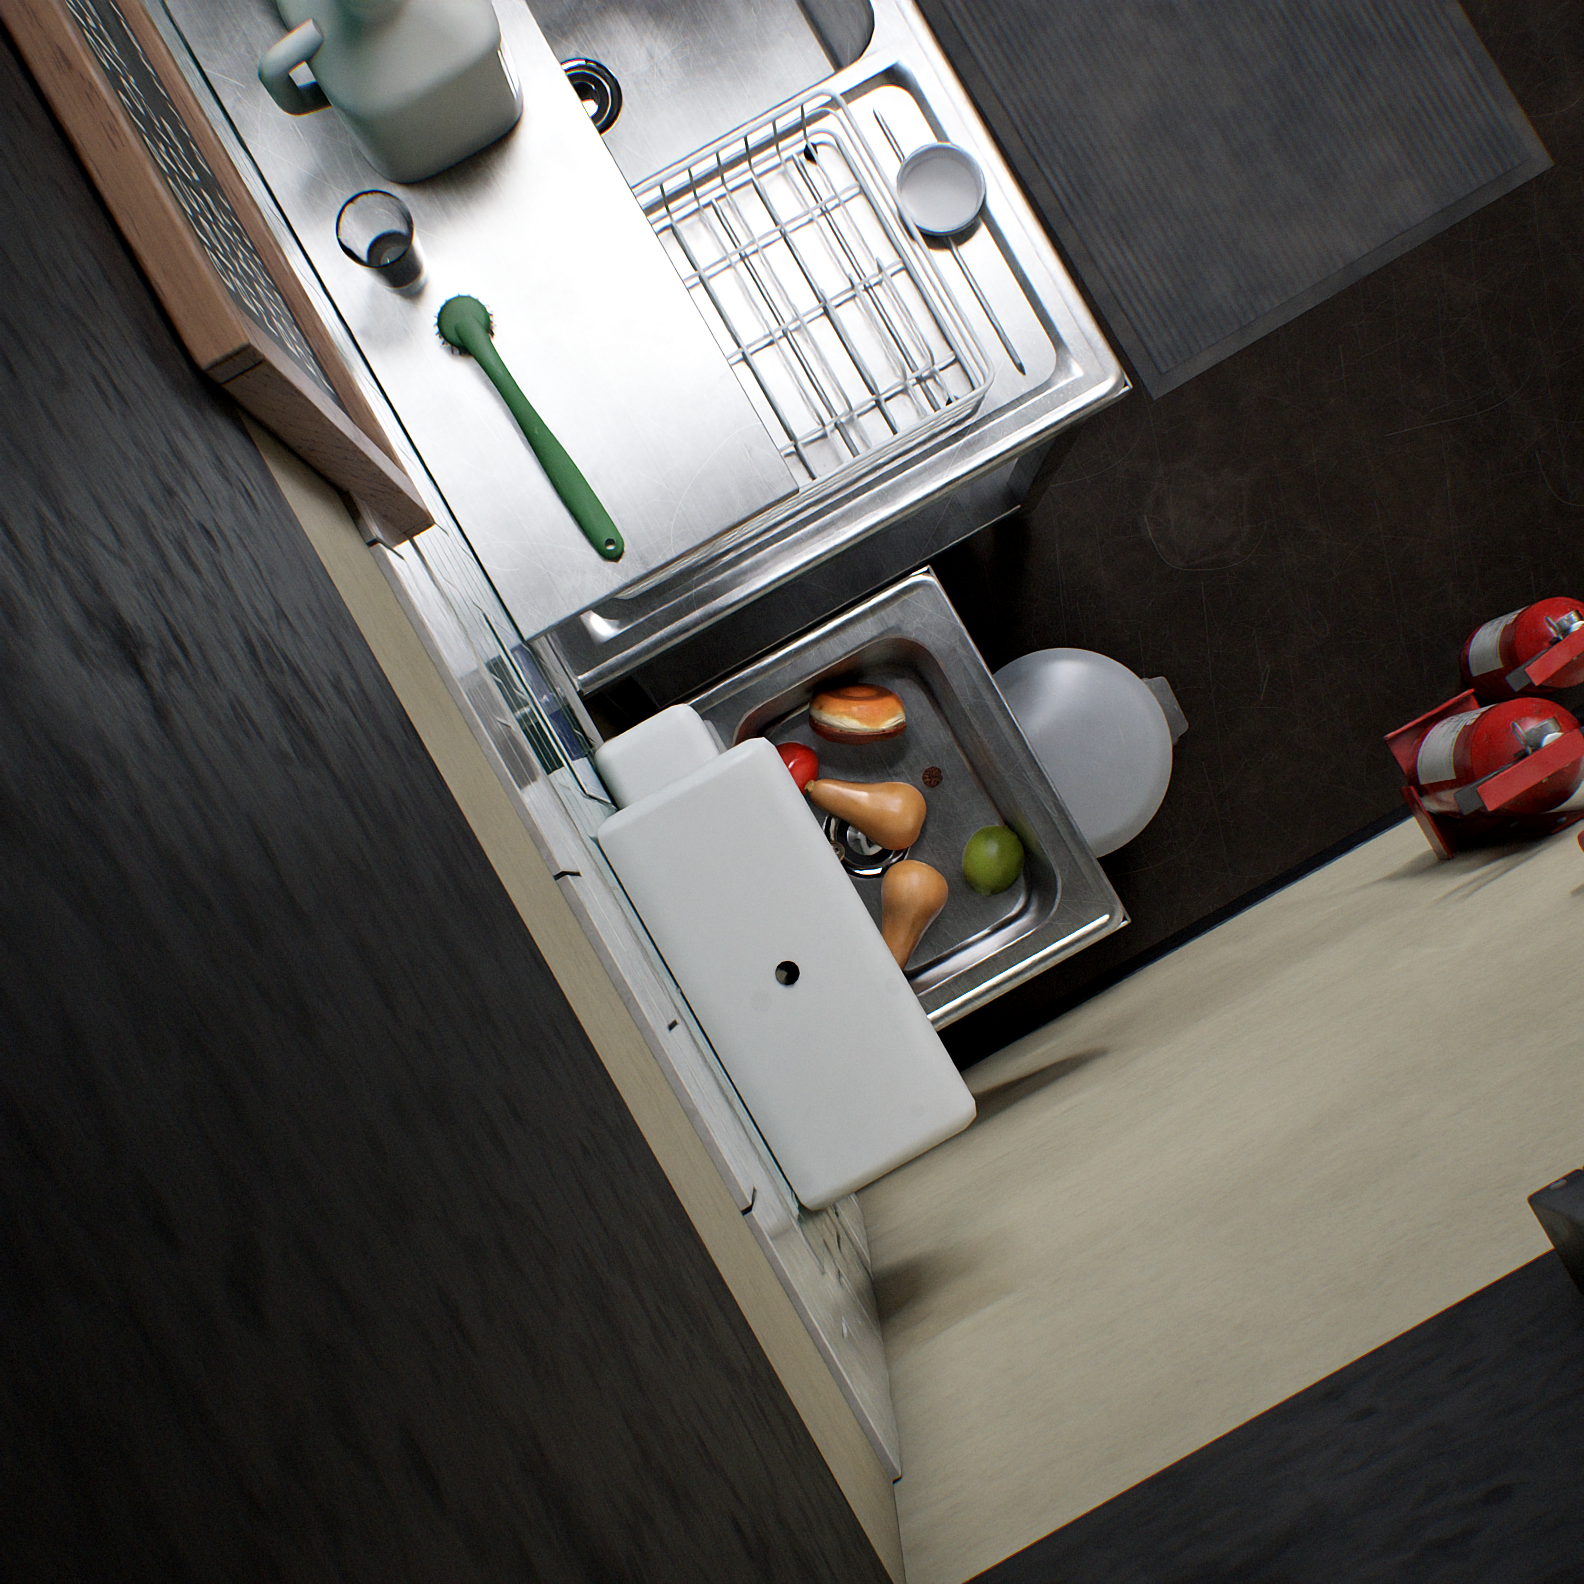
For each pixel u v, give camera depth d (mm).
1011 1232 1993
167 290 1105
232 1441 408
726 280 2653
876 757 2781
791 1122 1762
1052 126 3554
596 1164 973
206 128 1622
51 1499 330
